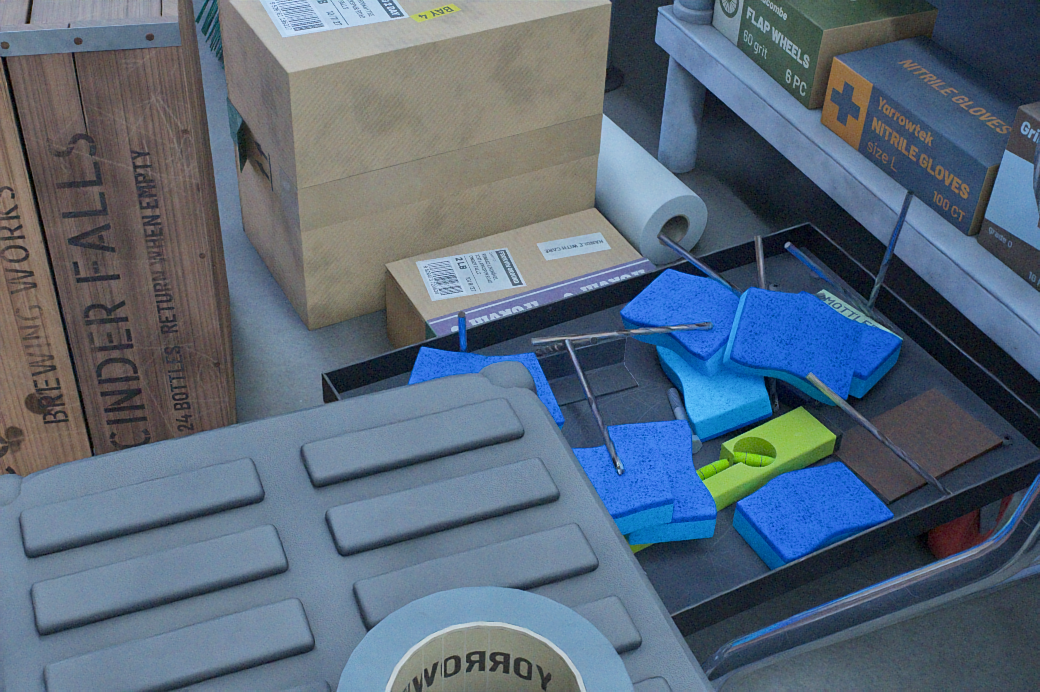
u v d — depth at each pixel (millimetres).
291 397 1334
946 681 1102
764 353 1077
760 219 1599
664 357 1144
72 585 629
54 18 925
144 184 998
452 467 707
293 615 621
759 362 1074
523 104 1372
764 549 999
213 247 1144
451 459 711
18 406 1105
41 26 912
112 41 922
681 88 1597
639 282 1233
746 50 1483
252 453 709
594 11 1347
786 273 1284
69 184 985
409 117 1314
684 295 1150
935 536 1154
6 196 982
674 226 1525
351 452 703
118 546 658
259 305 1442
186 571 638
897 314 1223
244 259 1503
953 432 1116
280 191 1356
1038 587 1182
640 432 1040
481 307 1296
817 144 1355
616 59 1887
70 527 657
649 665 615
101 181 989
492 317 1285
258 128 1362
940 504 1028
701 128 1753
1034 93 1445
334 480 692
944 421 1126
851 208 1330
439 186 1382
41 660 605
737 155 1706
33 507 666
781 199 1633
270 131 1326
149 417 1140
